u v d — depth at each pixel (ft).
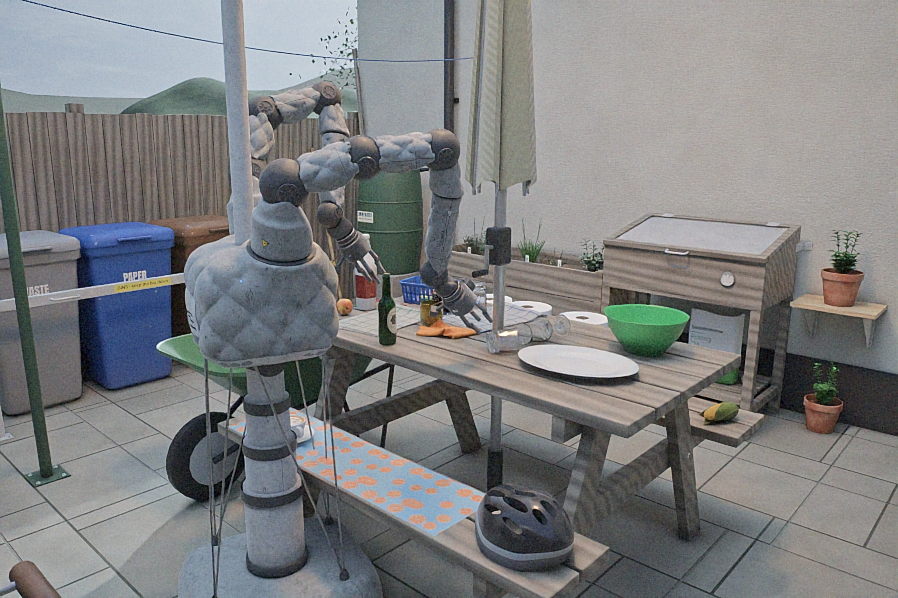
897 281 10.235
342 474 6.339
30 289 10.870
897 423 10.508
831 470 9.468
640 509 8.489
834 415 10.518
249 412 5.924
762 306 9.960
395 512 5.698
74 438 10.404
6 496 8.681
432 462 9.727
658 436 10.583
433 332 7.353
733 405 7.538
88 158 12.898
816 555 7.515
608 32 12.727
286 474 6.086
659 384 5.963
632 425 5.164
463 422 9.796
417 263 16.107
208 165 14.720
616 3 12.523
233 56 5.300
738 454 9.968
